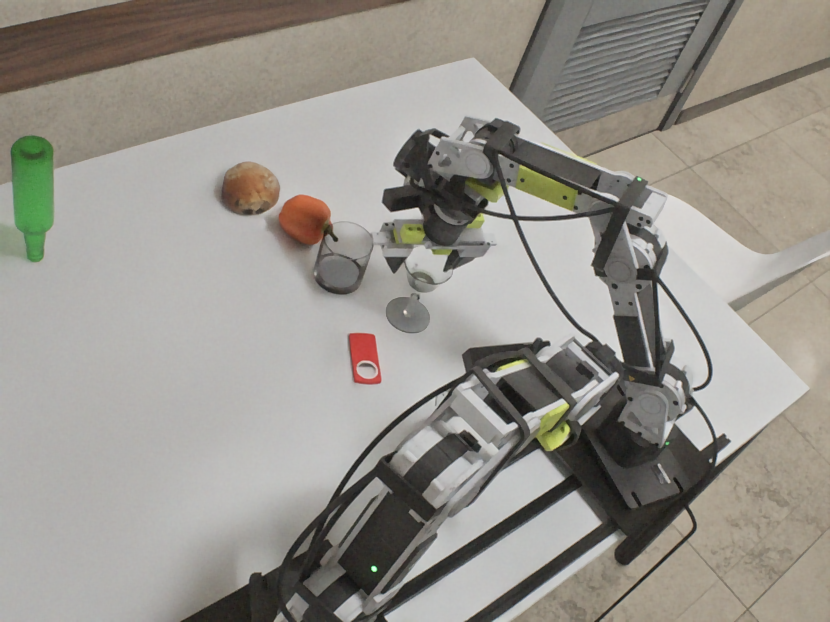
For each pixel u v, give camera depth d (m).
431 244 1.408
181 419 1.327
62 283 1.419
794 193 3.485
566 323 1.659
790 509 2.486
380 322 1.544
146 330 1.408
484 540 1.316
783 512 2.472
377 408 1.433
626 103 3.156
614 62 2.889
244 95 1.915
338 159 1.772
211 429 1.330
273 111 1.812
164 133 1.844
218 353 1.417
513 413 0.891
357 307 1.551
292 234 1.588
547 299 1.684
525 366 1.013
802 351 2.915
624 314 1.295
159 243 1.523
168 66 1.719
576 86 2.847
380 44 2.077
